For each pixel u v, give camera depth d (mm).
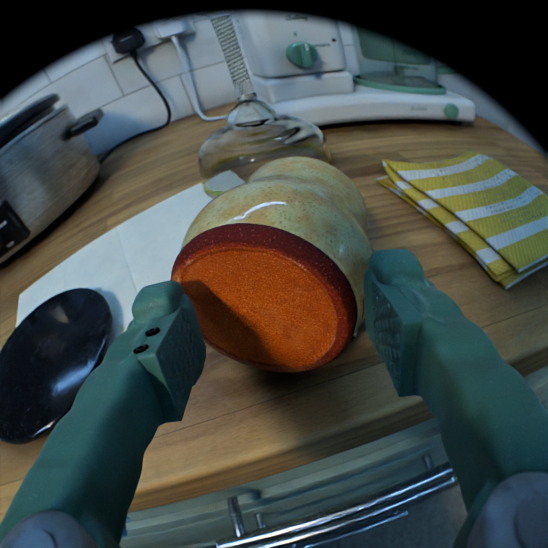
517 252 146
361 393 147
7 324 257
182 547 539
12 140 208
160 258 229
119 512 61
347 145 263
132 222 271
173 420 91
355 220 115
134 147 416
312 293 107
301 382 157
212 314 133
